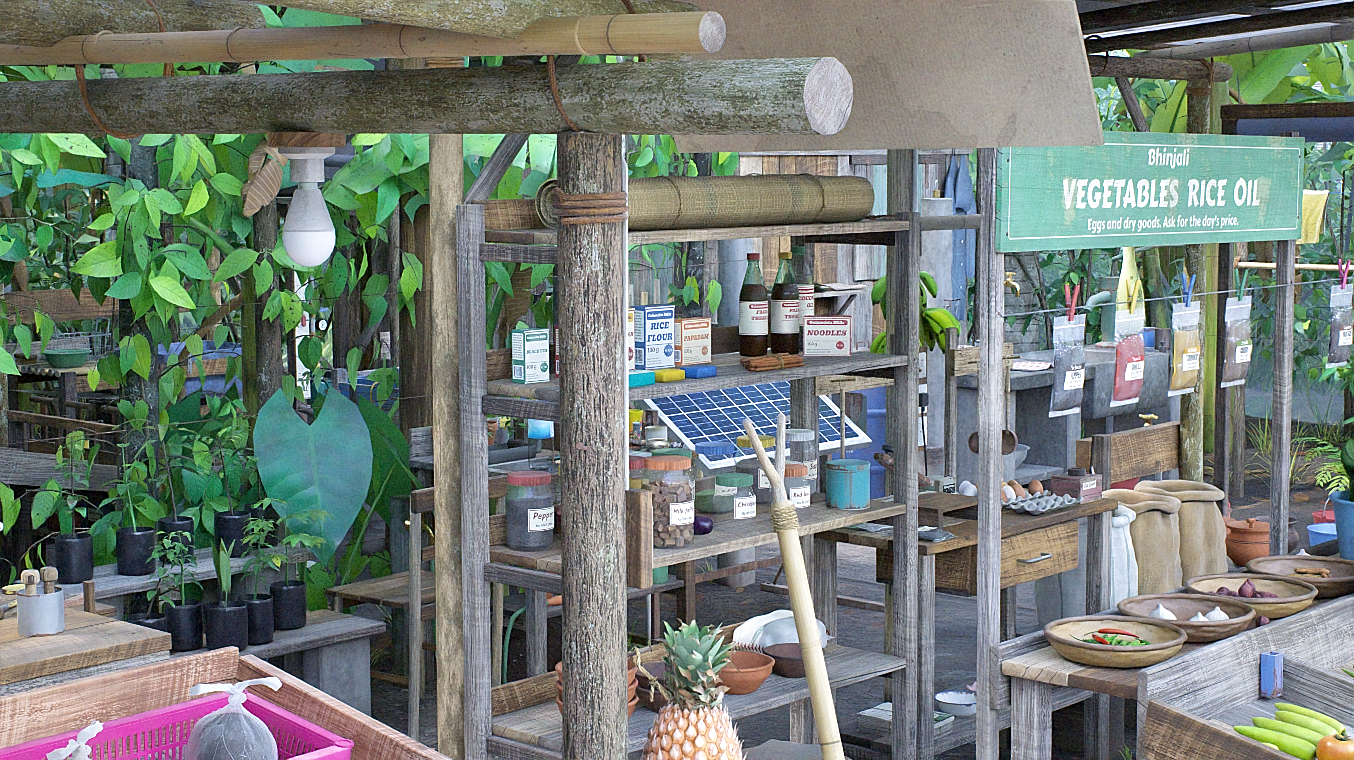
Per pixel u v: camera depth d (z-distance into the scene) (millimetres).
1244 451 10948
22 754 3044
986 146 2354
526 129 2102
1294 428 12279
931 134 2396
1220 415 7430
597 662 2095
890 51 2375
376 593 6595
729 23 2509
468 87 2138
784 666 5133
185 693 3373
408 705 6477
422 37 2057
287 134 2331
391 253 10113
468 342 4647
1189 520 6661
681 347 5050
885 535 5547
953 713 5813
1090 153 3892
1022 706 3754
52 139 5947
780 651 5254
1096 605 6114
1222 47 7145
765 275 10681
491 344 7874
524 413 4575
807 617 2593
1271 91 13218
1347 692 3803
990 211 3697
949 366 6095
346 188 7309
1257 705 3839
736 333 5363
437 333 4746
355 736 3216
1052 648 3854
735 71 1905
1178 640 3699
